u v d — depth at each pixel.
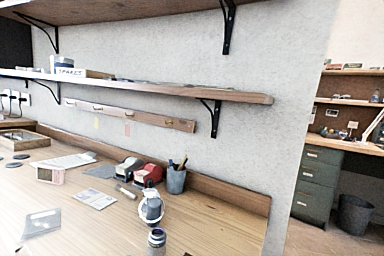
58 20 1.006
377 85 2.043
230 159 0.688
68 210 0.565
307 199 1.914
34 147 1.036
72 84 1.119
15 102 1.456
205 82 0.707
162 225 0.536
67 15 0.913
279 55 0.581
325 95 2.249
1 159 0.856
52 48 1.175
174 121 0.770
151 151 0.874
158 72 0.810
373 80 2.053
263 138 0.625
